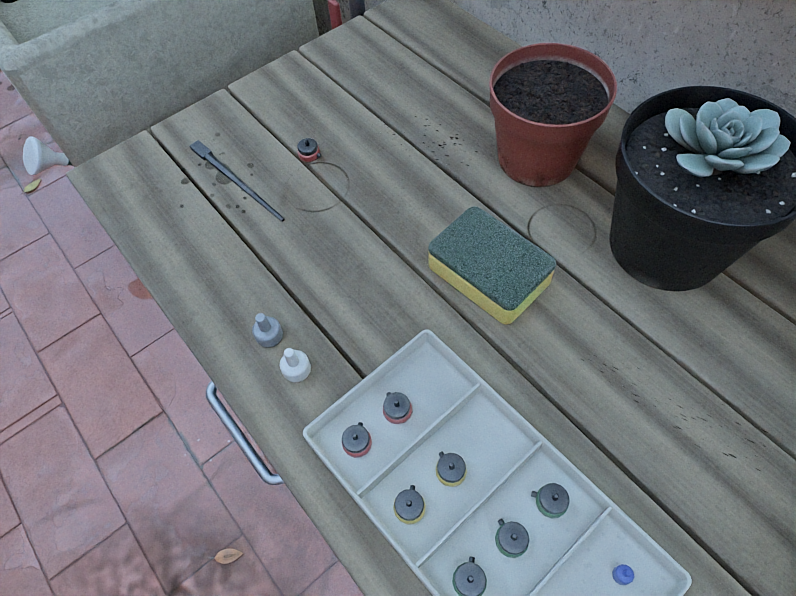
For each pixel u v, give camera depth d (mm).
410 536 407
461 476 413
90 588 957
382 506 419
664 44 556
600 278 513
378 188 580
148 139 635
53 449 1084
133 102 819
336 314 508
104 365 1169
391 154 603
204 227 566
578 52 532
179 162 618
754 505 409
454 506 416
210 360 491
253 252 574
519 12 678
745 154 398
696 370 464
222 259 545
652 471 425
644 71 590
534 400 458
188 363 1161
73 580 965
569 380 464
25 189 1429
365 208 568
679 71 560
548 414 451
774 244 521
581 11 609
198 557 973
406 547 404
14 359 1187
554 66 543
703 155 423
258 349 494
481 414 451
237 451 1063
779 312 492
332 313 509
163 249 555
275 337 484
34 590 960
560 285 511
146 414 1109
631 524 387
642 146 450
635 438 438
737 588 383
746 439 433
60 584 963
